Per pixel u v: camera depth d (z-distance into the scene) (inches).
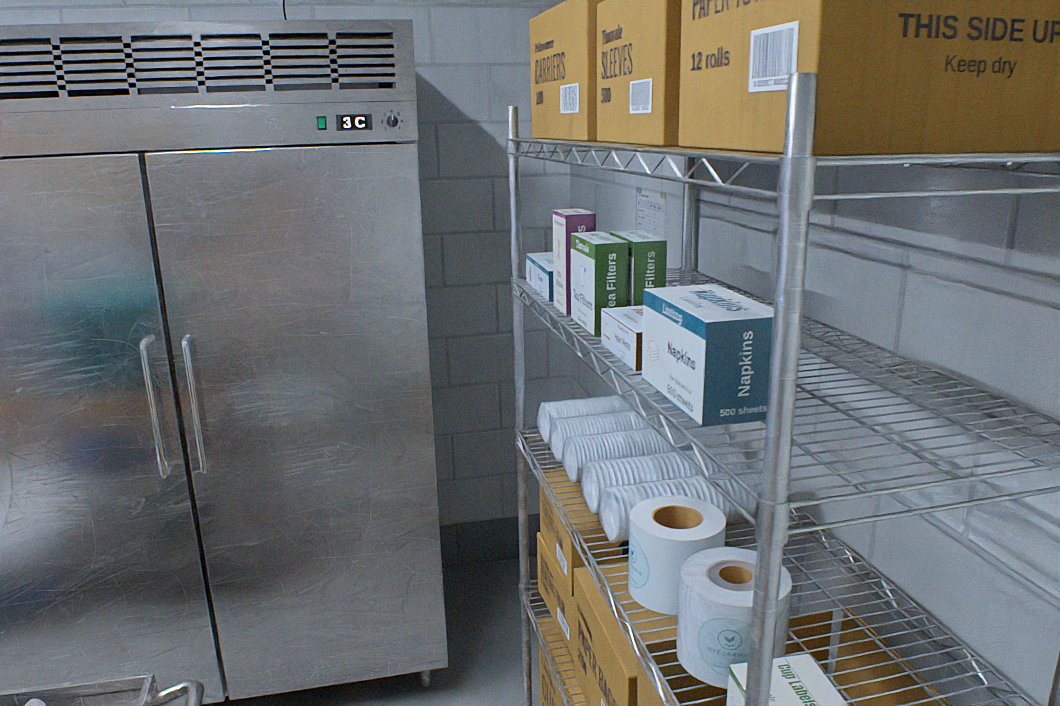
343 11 105.31
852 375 54.21
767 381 37.39
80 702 51.16
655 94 41.33
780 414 28.61
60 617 84.83
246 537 87.24
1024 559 40.53
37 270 75.07
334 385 84.88
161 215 76.36
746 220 67.02
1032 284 38.74
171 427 82.10
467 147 113.93
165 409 81.46
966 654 45.18
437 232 116.27
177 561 86.17
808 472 60.71
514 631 114.62
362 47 76.80
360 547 90.68
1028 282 38.97
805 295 59.14
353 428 86.66
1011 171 38.41
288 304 81.47
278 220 79.01
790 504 29.73
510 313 122.18
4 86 70.45
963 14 28.31
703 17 35.36
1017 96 29.84
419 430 88.46
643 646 45.25
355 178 79.62
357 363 84.81
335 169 78.94
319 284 81.65
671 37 39.68
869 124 28.63
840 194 26.71
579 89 55.14
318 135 77.92
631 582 49.90
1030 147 30.65
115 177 74.49
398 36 77.11
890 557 51.58
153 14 100.18
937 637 45.14
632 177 92.79
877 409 51.80
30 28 69.66
